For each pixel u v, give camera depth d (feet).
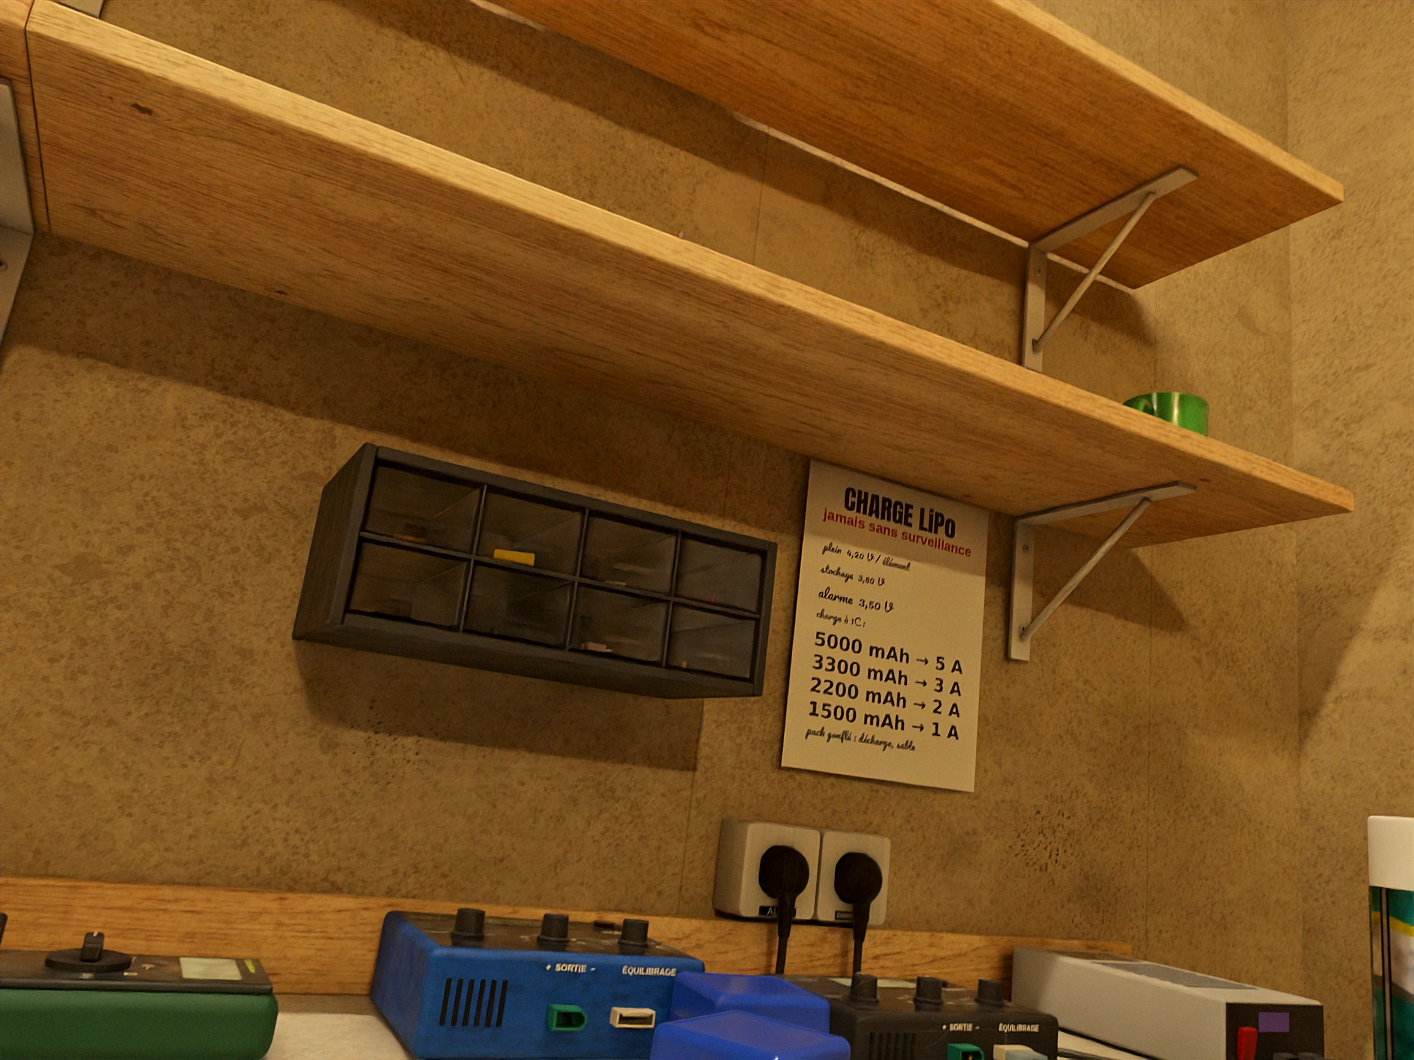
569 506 2.260
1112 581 3.708
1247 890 3.783
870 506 3.209
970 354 2.419
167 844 2.228
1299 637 4.141
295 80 2.617
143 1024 1.649
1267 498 3.012
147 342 2.364
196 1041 1.677
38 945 2.026
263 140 1.815
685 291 2.182
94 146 1.900
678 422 2.979
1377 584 3.923
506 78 2.895
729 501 3.017
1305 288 4.447
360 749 2.440
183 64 1.698
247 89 1.740
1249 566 4.080
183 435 2.368
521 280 2.221
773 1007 1.828
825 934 2.843
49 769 2.151
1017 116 3.063
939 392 2.542
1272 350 4.376
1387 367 4.067
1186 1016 2.536
